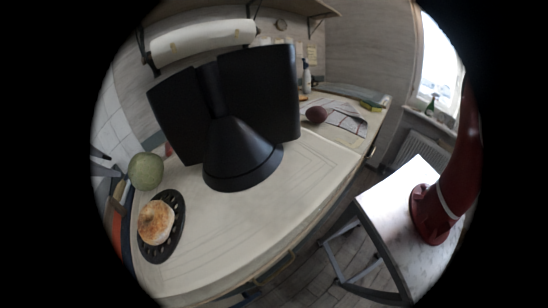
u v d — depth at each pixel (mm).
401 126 891
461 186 65
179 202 164
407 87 604
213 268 97
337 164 219
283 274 629
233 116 184
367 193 264
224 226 145
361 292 223
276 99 187
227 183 186
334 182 190
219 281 94
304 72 626
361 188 1117
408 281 73
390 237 169
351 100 581
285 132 230
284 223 148
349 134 327
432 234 112
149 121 364
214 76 143
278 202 173
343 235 809
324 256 705
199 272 88
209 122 178
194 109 157
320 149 256
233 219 154
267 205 170
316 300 445
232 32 324
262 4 388
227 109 182
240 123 191
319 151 252
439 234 94
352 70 905
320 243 688
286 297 485
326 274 594
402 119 853
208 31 262
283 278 604
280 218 154
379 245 182
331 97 627
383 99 568
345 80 1018
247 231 141
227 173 185
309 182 196
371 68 762
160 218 109
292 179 204
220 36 307
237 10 361
